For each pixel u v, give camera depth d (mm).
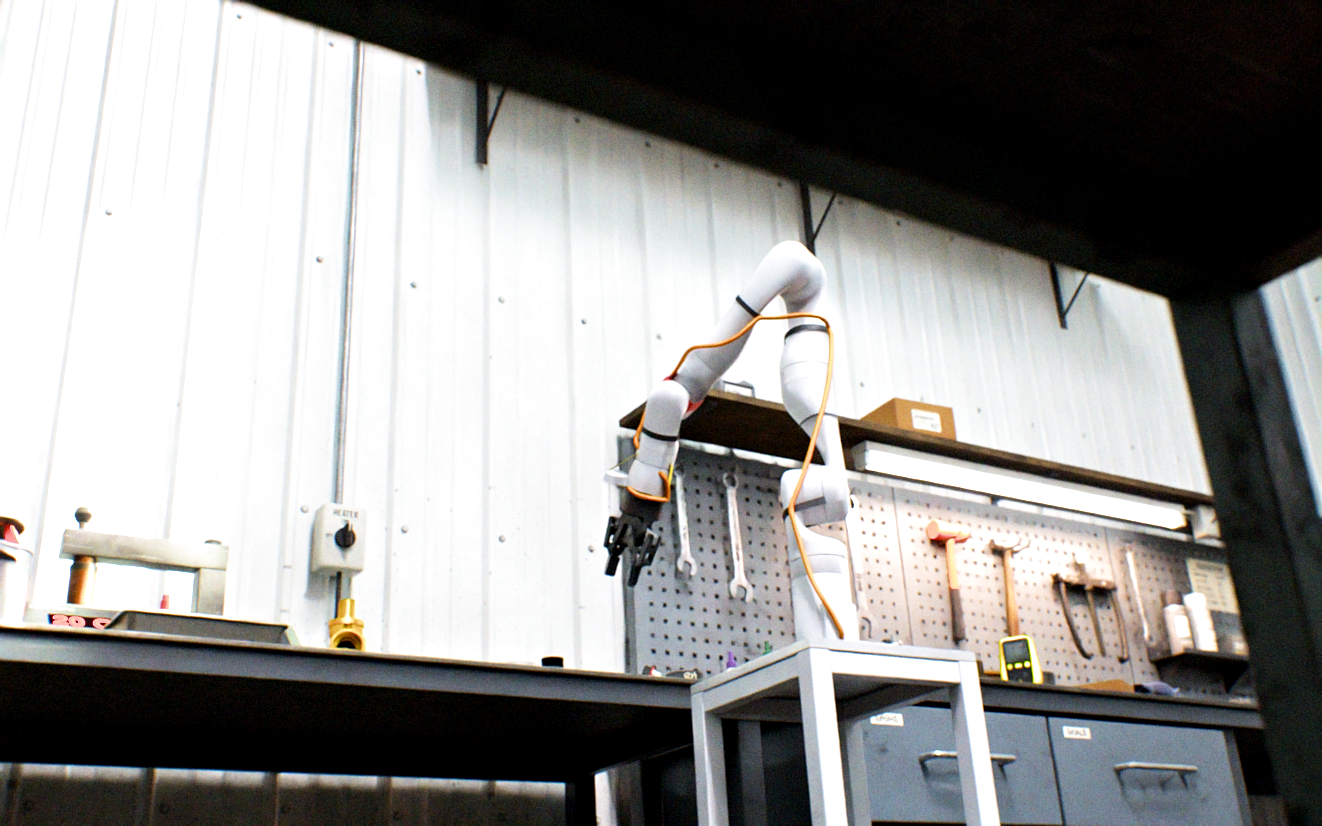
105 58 3050
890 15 777
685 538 3277
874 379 3993
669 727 2623
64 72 2984
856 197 857
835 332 3986
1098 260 949
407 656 2101
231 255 3034
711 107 766
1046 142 902
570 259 3532
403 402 3125
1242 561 925
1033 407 4346
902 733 2542
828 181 838
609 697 2277
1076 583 3987
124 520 2691
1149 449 4593
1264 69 843
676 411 2417
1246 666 4184
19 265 2771
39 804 2426
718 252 3825
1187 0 779
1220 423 959
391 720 2501
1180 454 4677
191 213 3021
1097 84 847
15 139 2867
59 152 2904
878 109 847
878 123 841
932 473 3640
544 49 713
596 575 3231
